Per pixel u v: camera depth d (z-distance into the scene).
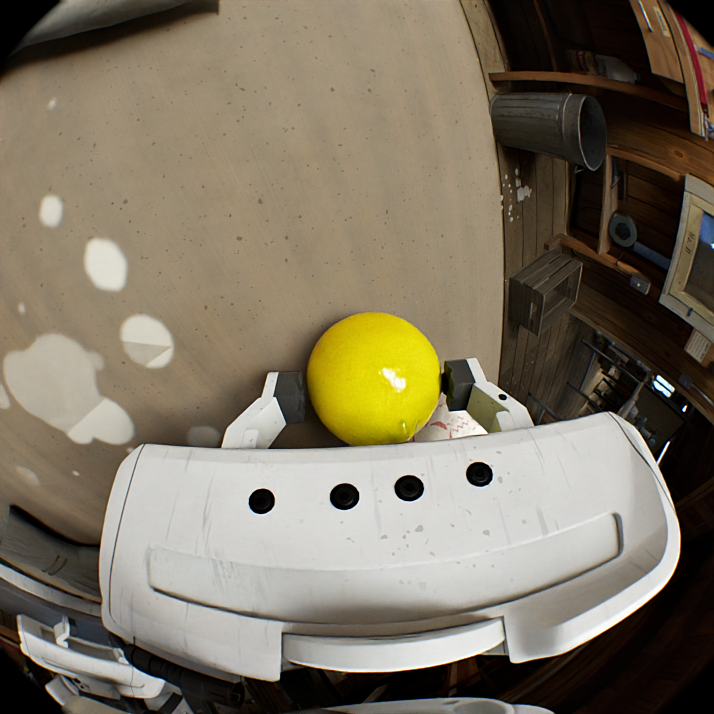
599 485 0.069
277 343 0.149
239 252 0.115
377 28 0.077
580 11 0.347
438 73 0.102
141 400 0.124
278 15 0.059
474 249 0.180
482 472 0.079
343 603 0.057
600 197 1.320
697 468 2.151
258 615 0.054
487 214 0.169
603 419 0.087
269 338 0.145
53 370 0.088
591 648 1.210
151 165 0.077
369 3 0.066
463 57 0.099
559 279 1.355
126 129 0.062
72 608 0.175
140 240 0.090
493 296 0.217
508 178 1.114
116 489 0.076
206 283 0.115
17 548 0.072
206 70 0.064
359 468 0.085
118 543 0.061
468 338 0.229
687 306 0.852
